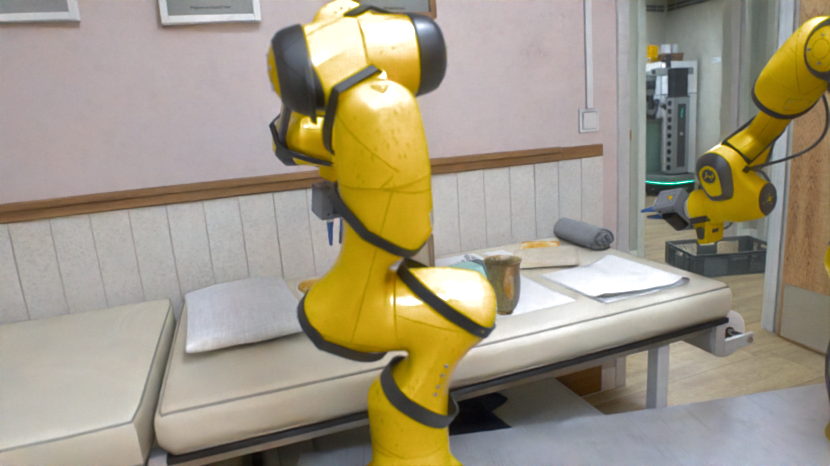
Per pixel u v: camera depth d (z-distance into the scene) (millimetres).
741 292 2938
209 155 1410
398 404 675
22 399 862
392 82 580
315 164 1011
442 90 1601
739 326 1316
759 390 1936
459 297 653
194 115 1380
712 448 871
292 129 911
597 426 963
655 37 7114
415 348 665
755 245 3849
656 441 904
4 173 1253
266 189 1464
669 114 5903
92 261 1352
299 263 1542
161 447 821
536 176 1761
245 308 1043
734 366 2129
